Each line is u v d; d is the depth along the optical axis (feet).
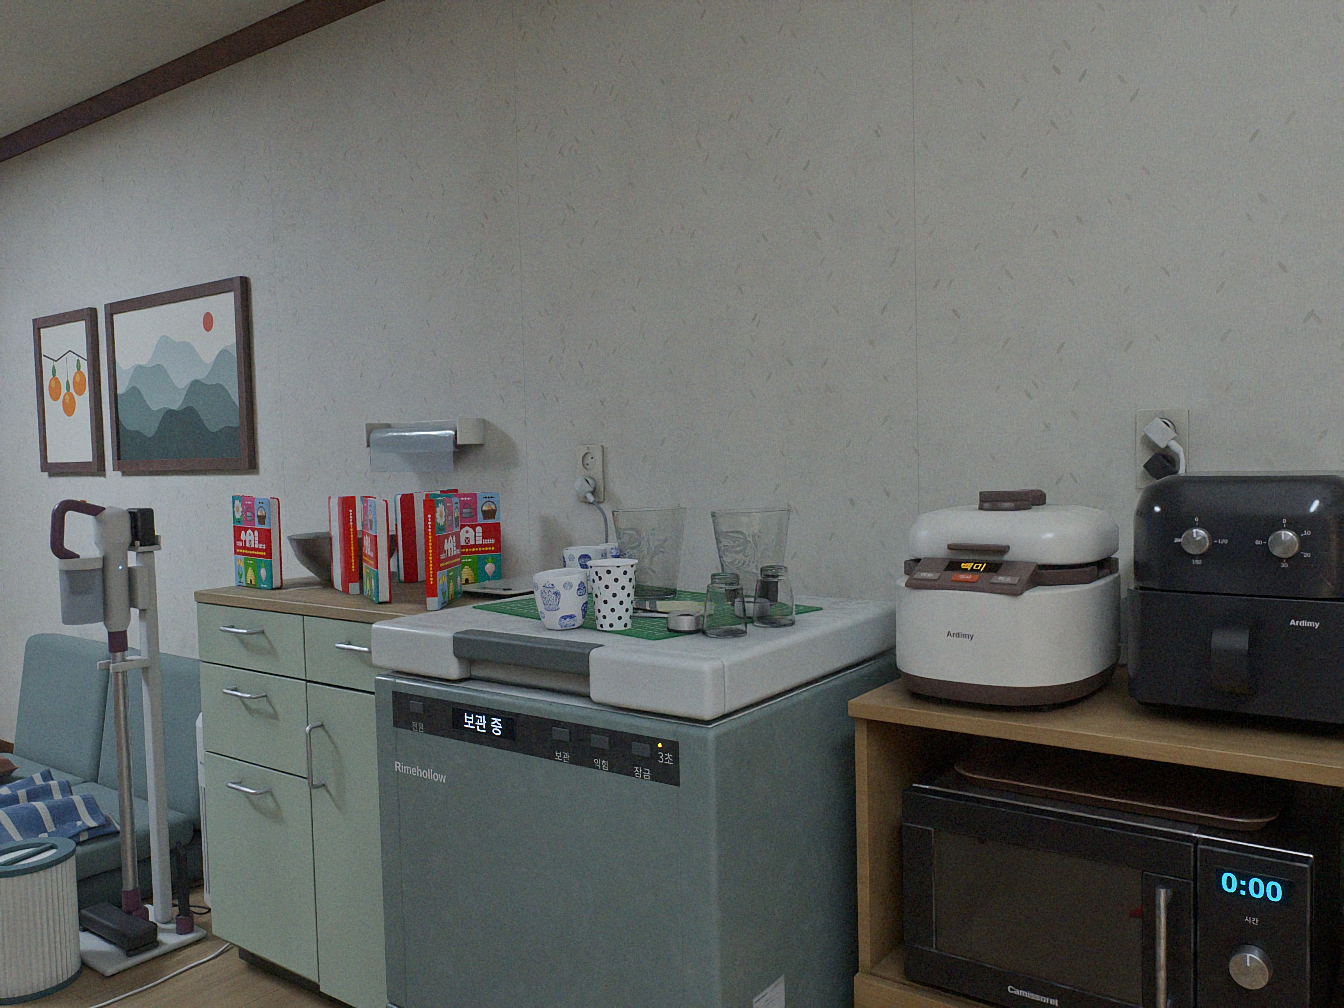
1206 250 5.061
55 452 12.170
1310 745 3.894
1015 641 4.367
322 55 8.956
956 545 4.653
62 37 9.434
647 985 4.573
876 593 6.186
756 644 4.655
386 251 8.607
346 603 6.875
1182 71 5.080
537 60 7.522
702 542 6.904
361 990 6.825
